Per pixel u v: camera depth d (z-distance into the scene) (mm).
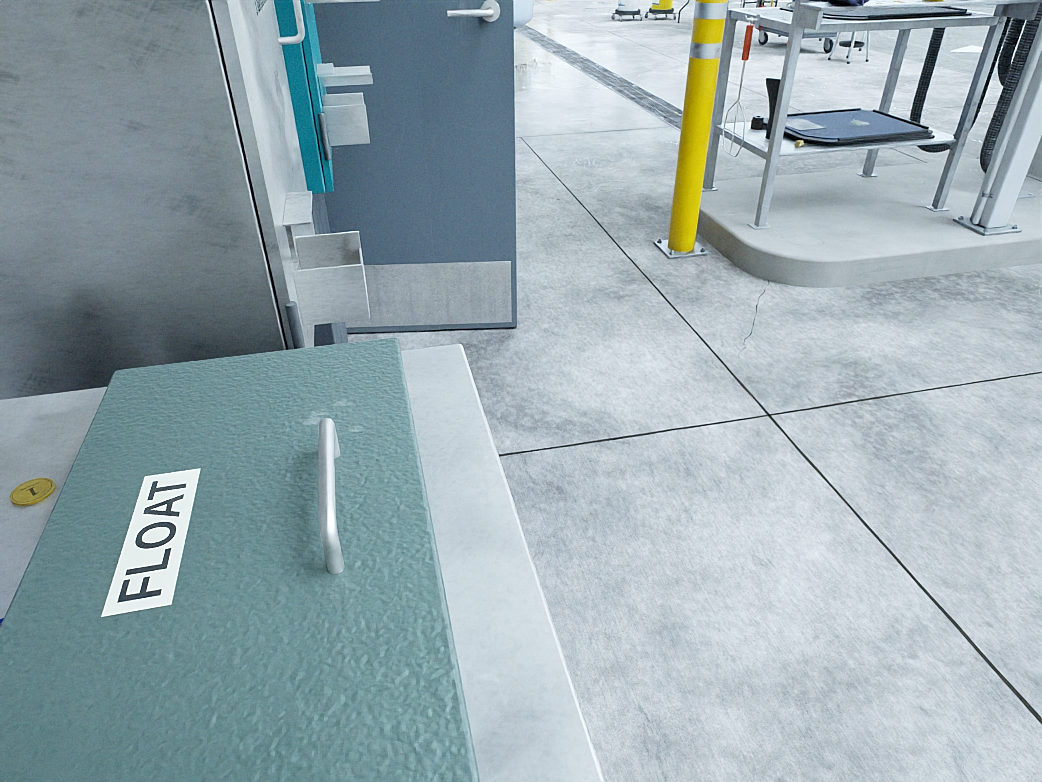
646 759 1239
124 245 669
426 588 337
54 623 322
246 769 267
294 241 870
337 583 340
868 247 2796
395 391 476
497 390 2196
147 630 319
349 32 1966
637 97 5645
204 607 329
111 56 586
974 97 2869
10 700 291
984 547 1643
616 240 3186
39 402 575
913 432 2005
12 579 422
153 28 582
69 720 283
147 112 614
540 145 4484
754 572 1586
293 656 307
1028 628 1458
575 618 1487
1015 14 2662
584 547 1652
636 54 7288
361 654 308
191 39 593
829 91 5741
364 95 2059
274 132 812
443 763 268
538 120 5020
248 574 345
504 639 385
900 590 1541
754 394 2168
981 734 1272
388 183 2204
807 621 1476
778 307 2639
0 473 502
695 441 1978
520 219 3412
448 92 2067
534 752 333
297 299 813
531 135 4686
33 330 693
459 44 1998
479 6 1948
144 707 288
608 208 3528
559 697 356
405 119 2102
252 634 317
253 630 318
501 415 2087
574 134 4701
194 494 393
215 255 694
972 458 1908
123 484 401
